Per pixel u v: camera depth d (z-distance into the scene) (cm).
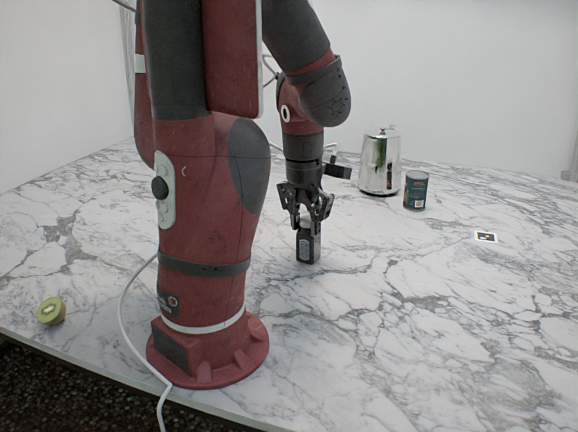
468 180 146.2
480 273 93.3
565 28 129.6
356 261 99.2
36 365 165.6
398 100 160.5
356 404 62.1
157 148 56.9
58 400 149.6
